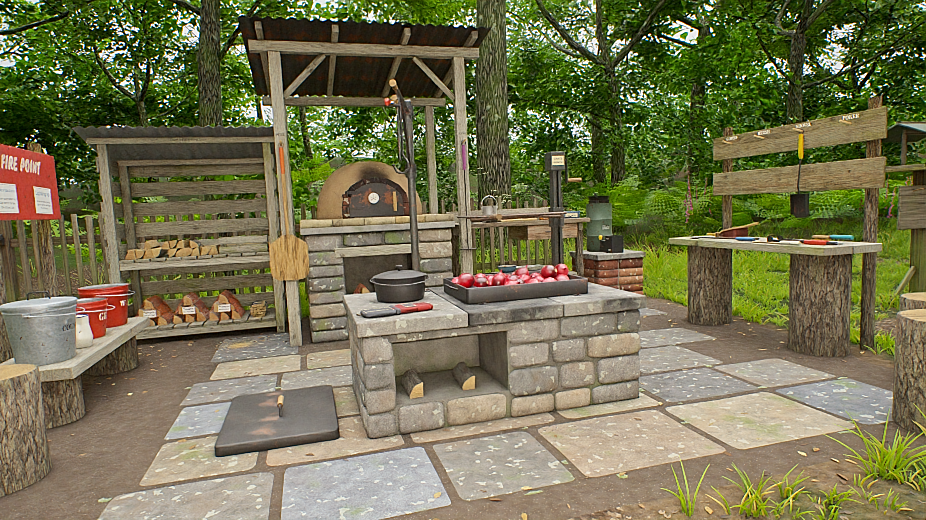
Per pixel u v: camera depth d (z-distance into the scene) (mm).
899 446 1881
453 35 4050
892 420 2265
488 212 4969
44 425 2127
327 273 4051
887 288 5166
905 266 6552
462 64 4152
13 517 1810
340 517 1722
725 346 3496
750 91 26502
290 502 1826
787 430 2211
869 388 2640
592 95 14096
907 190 4351
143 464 2164
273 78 3805
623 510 1695
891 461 1839
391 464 2067
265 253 4431
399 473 1993
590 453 2085
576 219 5103
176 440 2386
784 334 3730
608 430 2288
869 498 1701
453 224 4252
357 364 2595
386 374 2291
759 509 1610
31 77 24945
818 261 3155
